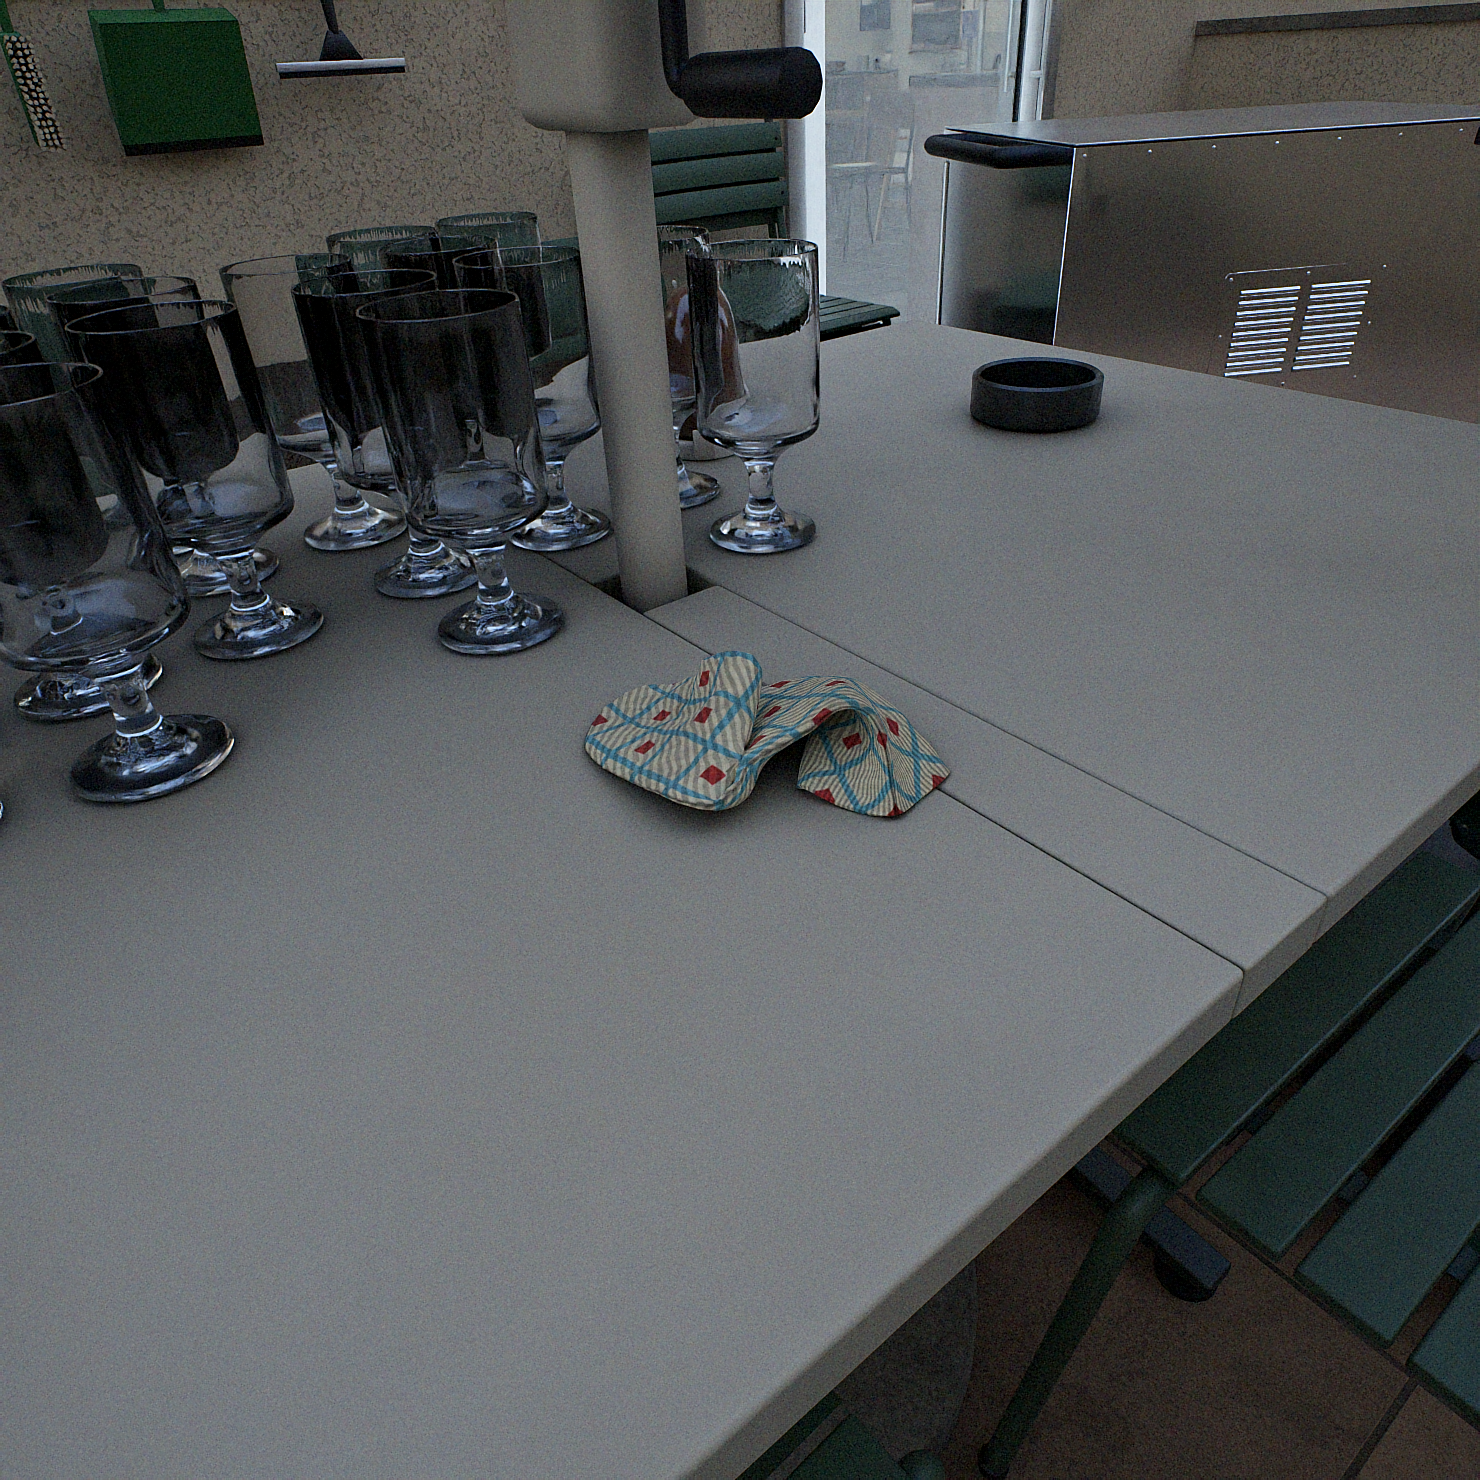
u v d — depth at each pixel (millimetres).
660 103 434
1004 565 589
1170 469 708
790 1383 233
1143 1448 874
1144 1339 947
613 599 576
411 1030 322
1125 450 745
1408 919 758
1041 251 1956
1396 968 720
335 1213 271
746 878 374
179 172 1998
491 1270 256
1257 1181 591
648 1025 319
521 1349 240
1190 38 3632
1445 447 719
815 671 498
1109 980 326
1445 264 2002
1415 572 558
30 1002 339
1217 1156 1098
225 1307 251
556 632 545
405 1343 242
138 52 1808
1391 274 1995
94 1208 275
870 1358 884
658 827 402
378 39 2113
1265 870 365
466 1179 277
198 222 2049
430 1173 279
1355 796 398
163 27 1805
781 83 365
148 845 407
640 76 423
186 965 350
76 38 1828
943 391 895
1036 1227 1042
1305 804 395
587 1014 324
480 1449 223
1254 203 1881
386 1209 271
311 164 2129
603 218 472
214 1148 289
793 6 2633
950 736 445
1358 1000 697
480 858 391
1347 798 397
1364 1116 623
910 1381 871
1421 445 725
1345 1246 557
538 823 407
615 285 487
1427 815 394
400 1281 255
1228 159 1833
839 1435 492
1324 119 1987
